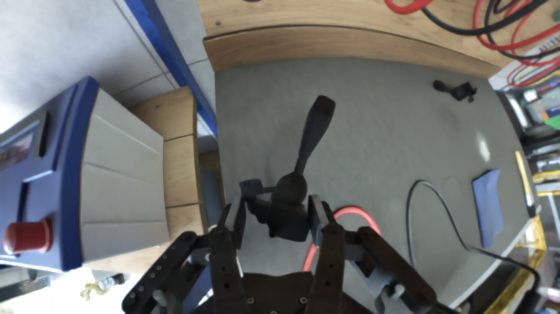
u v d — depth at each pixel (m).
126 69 0.195
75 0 0.072
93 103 0.104
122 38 0.144
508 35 0.153
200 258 0.086
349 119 0.247
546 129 0.223
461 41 0.201
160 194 0.218
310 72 0.267
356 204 0.216
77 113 0.084
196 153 0.260
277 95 0.253
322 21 0.198
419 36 0.212
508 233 0.194
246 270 0.192
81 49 0.121
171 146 0.250
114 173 0.130
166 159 0.245
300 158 0.154
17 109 0.121
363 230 0.086
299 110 0.247
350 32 0.220
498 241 0.191
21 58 0.077
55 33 0.084
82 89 0.088
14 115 0.124
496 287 1.082
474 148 0.248
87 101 0.094
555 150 0.208
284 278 0.066
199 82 0.295
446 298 0.169
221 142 0.232
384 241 0.077
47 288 0.675
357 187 0.221
